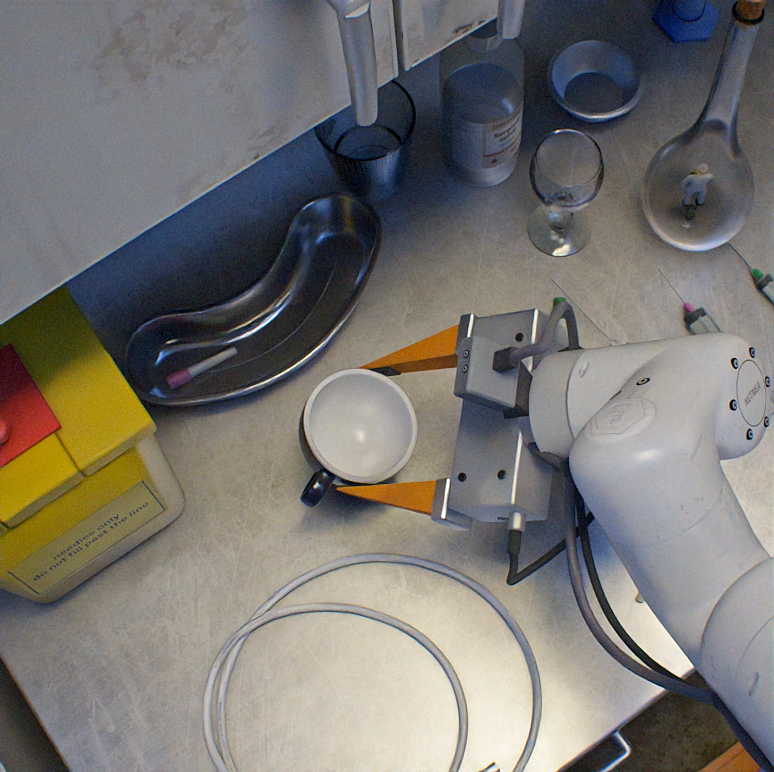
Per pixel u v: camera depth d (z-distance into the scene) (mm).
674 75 1155
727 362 713
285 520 1006
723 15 1180
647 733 1808
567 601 979
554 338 839
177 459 1025
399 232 1098
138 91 586
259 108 658
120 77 569
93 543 912
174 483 953
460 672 960
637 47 1167
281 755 938
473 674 959
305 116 689
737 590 554
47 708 952
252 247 1095
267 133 680
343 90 692
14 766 1016
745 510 1003
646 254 1088
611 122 1137
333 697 954
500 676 959
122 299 1079
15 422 801
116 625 976
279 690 956
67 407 810
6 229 601
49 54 526
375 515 1006
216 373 1051
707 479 672
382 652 966
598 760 1795
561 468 763
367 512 1007
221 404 1042
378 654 966
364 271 1080
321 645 969
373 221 1056
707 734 1806
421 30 691
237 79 627
